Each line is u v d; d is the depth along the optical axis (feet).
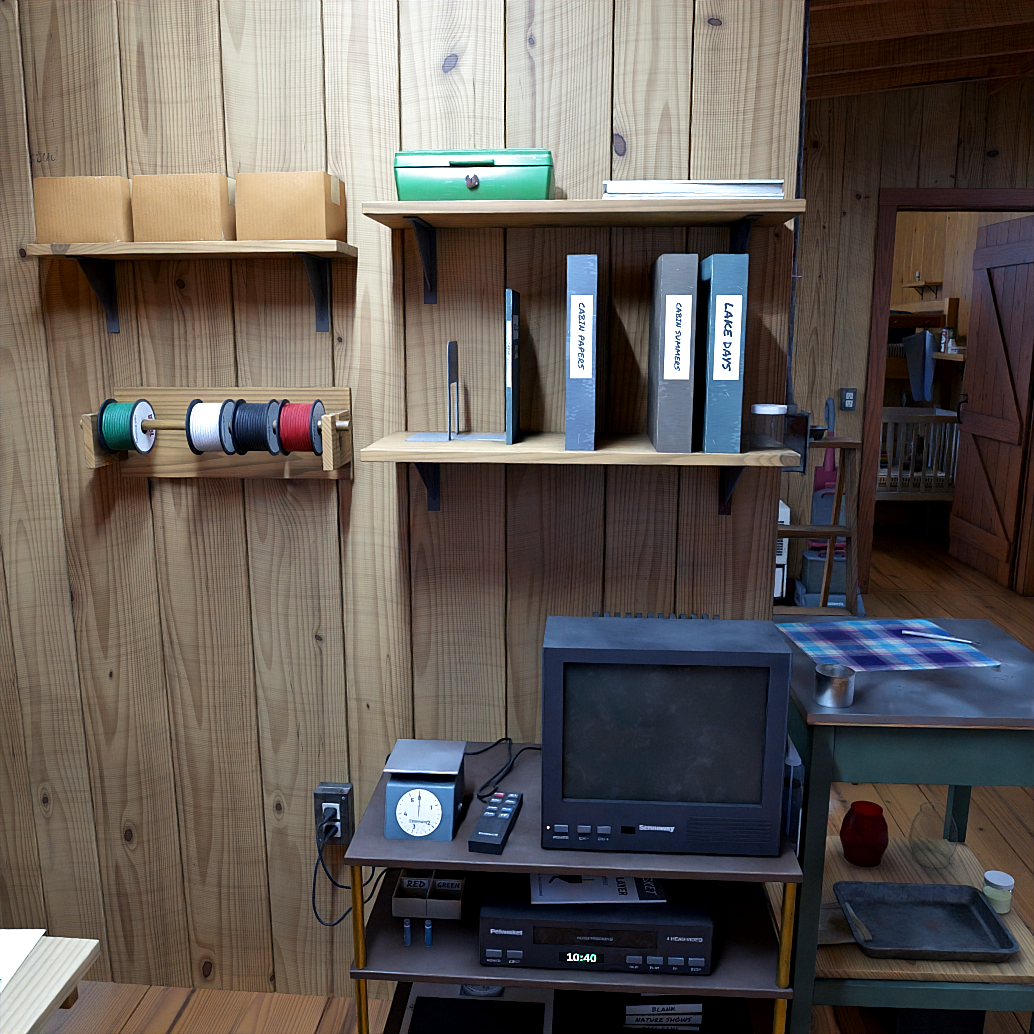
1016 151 15.248
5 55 5.512
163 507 6.015
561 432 5.713
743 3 5.176
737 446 4.768
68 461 5.998
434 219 5.080
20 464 6.026
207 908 6.597
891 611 15.837
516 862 4.694
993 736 5.220
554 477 5.796
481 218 5.035
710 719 4.624
